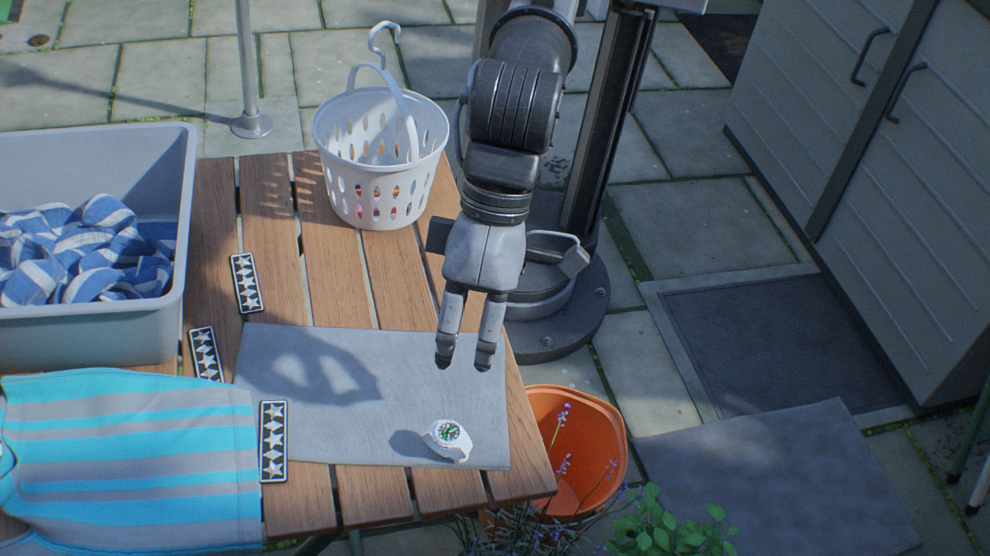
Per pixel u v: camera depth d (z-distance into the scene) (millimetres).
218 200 1050
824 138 2054
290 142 2290
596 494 1502
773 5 2193
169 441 786
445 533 1520
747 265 2145
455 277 684
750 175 2441
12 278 829
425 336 929
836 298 2096
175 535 722
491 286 683
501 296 693
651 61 2840
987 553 1587
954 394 1792
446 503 787
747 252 2183
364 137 1092
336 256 1004
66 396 806
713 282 2084
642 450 1688
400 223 1042
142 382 821
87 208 933
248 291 945
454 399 872
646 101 2648
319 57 2615
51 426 784
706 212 2281
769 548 1554
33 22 2619
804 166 2152
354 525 763
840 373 1911
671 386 1832
